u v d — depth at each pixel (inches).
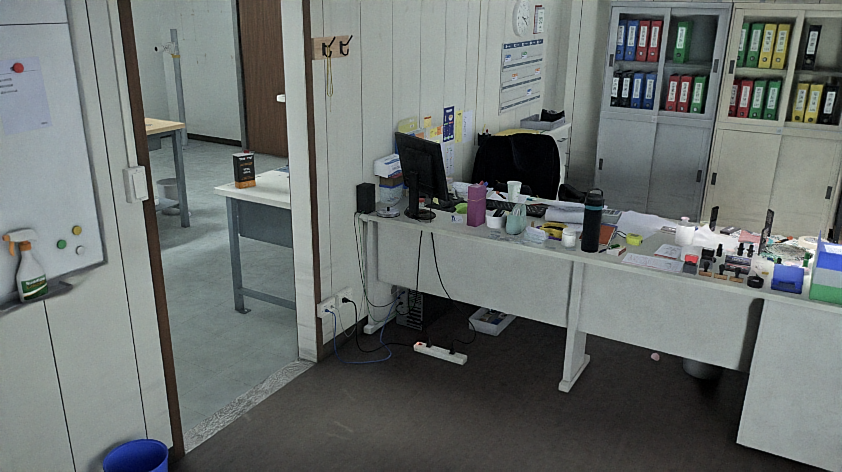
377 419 123.82
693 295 117.21
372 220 142.09
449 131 175.90
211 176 285.64
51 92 82.77
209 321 160.06
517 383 135.67
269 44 304.53
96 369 95.91
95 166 90.18
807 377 107.43
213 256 199.37
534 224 132.97
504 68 197.52
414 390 132.97
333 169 135.72
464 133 183.74
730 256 119.91
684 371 140.54
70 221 87.95
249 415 124.66
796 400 109.26
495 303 138.02
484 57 186.20
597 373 139.51
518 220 130.76
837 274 101.40
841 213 200.72
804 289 108.05
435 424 122.53
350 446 116.39
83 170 88.26
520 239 128.00
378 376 137.71
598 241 122.39
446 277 142.35
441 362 143.15
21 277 81.73
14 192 81.03
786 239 128.70
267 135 320.32
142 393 103.81
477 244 136.29
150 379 104.68
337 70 131.21
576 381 136.56
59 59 82.90
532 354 146.65
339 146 136.09
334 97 131.89
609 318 126.30
